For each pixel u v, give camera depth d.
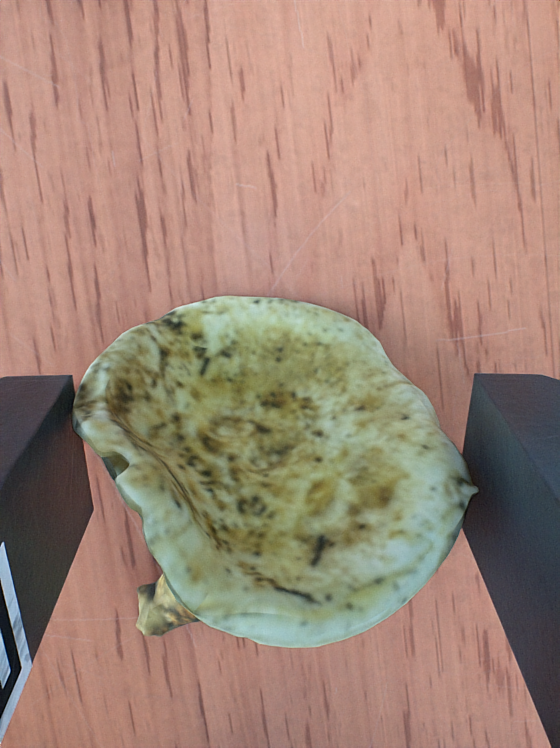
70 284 0.119
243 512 0.092
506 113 0.119
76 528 0.096
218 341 0.114
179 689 0.131
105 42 0.114
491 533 0.087
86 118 0.115
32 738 0.131
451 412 0.126
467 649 0.133
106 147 0.116
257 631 0.074
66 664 0.129
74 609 0.128
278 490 0.095
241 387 0.111
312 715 0.133
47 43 0.113
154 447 0.096
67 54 0.114
